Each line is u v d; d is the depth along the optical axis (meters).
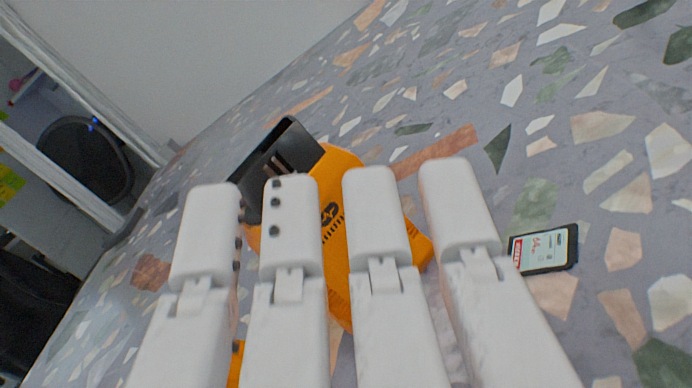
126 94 0.875
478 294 0.091
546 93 0.298
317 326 0.089
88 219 2.307
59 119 1.880
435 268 0.254
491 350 0.080
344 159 0.222
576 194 0.227
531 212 0.238
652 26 0.276
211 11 0.783
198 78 0.852
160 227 0.643
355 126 0.455
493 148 0.294
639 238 0.191
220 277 0.106
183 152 0.890
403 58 0.498
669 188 0.197
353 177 0.121
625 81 0.259
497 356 0.079
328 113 0.528
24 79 2.159
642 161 0.216
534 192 0.246
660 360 0.156
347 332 0.263
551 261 0.208
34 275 1.983
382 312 0.090
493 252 0.108
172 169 0.849
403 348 0.082
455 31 0.460
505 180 0.267
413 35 0.527
